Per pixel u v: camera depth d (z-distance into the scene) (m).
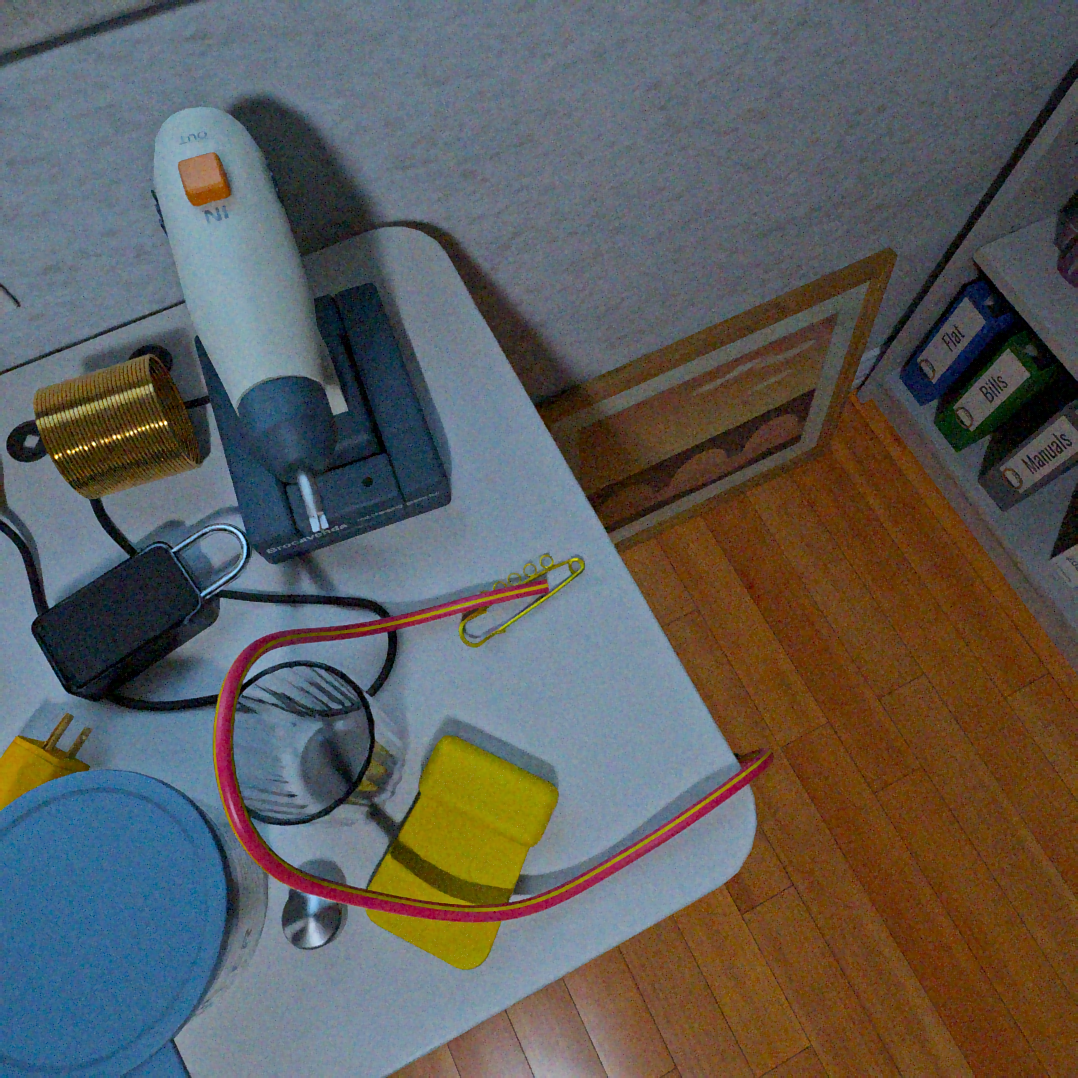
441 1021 0.387
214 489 0.485
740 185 0.746
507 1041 1.042
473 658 0.449
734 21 0.574
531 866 0.411
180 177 0.313
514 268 0.697
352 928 0.401
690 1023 1.049
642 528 1.255
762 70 0.629
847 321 1.066
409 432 0.453
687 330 0.944
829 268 0.977
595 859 0.412
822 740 1.175
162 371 0.480
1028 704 1.192
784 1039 1.043
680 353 0.945
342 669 0.447
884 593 1.253
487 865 0.404
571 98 0.565
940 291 1.099
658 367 0.946
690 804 0.421
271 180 0.341
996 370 1.096
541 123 0.572
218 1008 0.389
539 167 0.608
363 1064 0.381
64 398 0.433
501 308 0.738
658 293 0.843
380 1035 0.385
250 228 0.314
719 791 0.412
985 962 1.073
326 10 0.435
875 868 1.114
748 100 0.652
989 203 1.029
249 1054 0.382
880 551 1.277
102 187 0.462
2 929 0.332
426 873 0.403
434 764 0.412
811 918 1.092
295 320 0.308
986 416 1.149
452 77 0.506
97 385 0.436
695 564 1.270
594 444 1.020
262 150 0.488
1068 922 1.090
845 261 0.980
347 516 0.441
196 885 0.337
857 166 0.811
